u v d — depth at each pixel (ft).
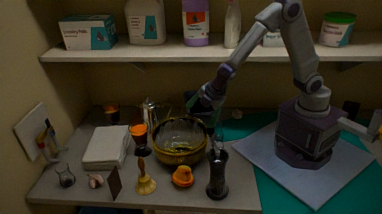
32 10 3.420
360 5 3.698
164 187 3.350
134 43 3.752
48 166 3.752
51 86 3.838
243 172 3.506
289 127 3.419
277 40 3.403
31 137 3.354
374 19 3.784
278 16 2.377
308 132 3.194
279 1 2.375
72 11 4.112
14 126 3.107
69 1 4.029
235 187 3.305
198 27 3.451
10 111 3.085
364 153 3.631
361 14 3.762
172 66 4.493
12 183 3.134
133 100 4.967
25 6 3.295
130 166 3.683
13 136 3.137
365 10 3.728
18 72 3.199
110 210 5.637
